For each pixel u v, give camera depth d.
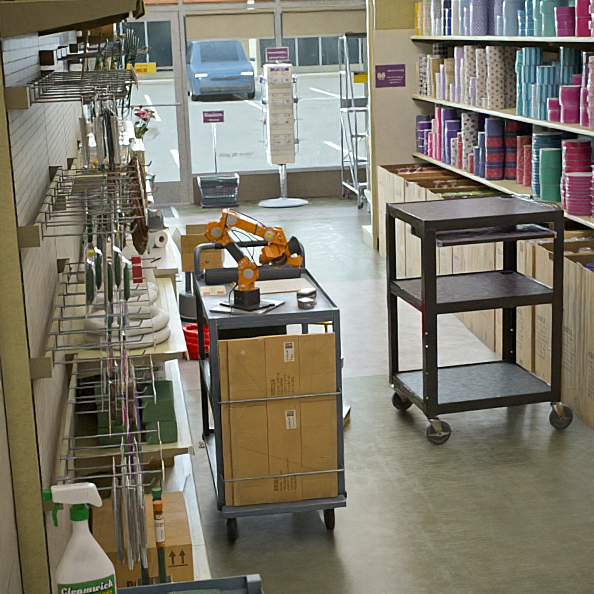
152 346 3.962
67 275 3.527
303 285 4.723
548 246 6.044
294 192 13.254
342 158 12.994
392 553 4.281
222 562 4.257
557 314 5.352
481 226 5.170
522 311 6.259
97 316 3.125
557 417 5.497
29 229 2.532
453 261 7.629
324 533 4.470
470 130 8.383
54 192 3.174
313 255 9.905
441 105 9.564
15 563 2.595
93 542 2.023
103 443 3.966
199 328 4.956
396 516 4.601
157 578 3.399
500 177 7.926
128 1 2.449
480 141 8.010
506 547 4.297
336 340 4.253
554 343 5.383
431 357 5.247
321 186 13.288
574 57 6.756
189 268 7.661
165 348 3.931
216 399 4.199
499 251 6.609
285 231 11.118
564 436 5.416
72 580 2.009
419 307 5.273
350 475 5.037
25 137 2.874
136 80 2.691
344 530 4.490
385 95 9.756
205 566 3.893
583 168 6.526
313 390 4.214
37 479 2.634
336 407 4.311
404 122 9.833
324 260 9.677
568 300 5.686
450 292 5.436
